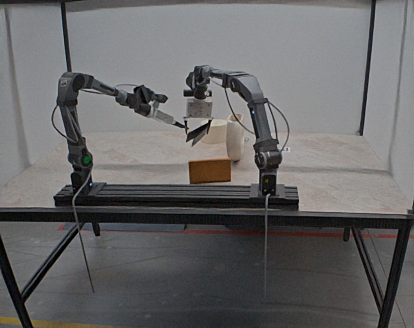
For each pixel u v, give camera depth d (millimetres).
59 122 2096
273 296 2158
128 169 1779
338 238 2713
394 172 1744
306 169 1819
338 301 2134
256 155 1405
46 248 2490
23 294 1732
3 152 1596
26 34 1657
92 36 2048
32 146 1837
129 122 2310
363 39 2086
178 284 2221
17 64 1624
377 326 1792
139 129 2333
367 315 2039
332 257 2507
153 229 2736
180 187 1507
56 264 2337
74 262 2365
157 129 2336
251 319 1994
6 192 1553
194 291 2173
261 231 2765
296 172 1783
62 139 2148
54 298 2056
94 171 1757
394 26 1680
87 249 2499
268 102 1380
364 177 1760
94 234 2667
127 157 1922
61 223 2790
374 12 1994
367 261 2092
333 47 2111
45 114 1935
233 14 2020
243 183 1657
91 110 2265
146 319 1960
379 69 1958
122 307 2029
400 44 1612
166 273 2307
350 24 2047
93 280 2217
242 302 2107
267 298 2142
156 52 2111
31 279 1836
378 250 2593
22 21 1604
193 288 2195
